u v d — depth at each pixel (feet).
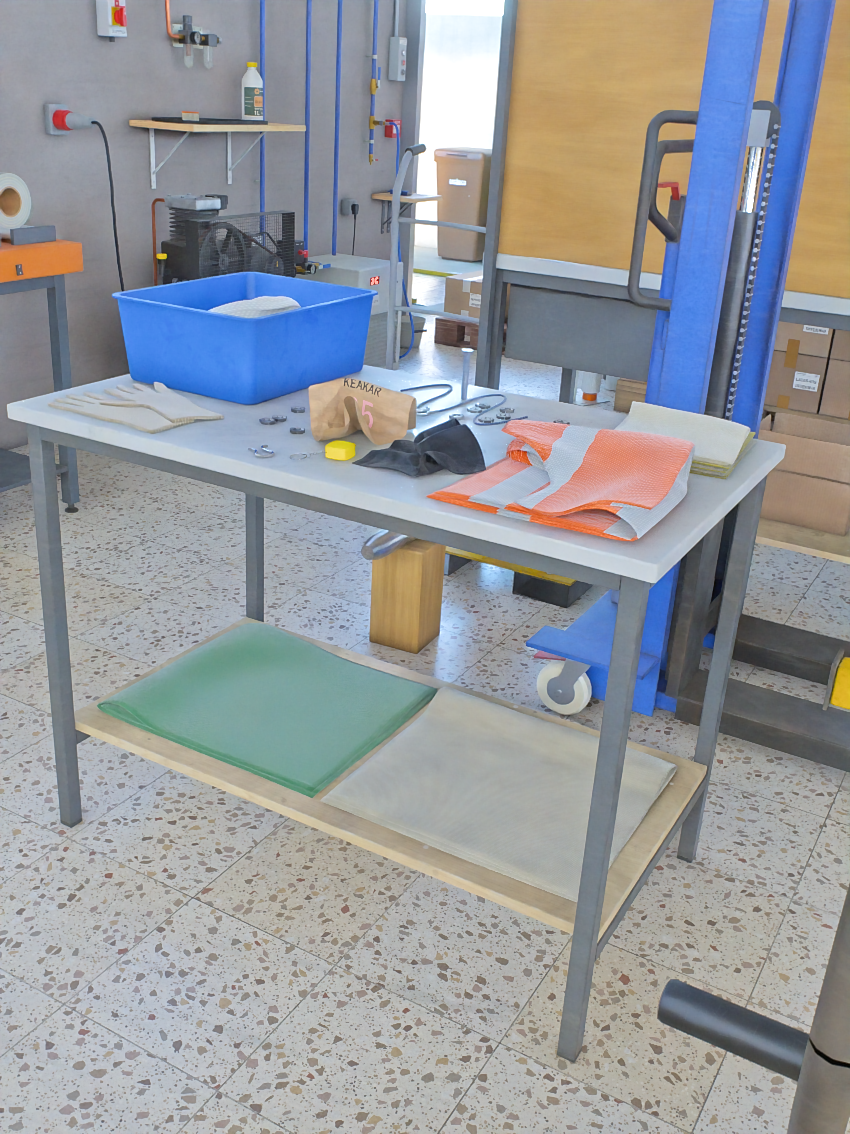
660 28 9.281
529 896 5.570
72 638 9.382
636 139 9.659
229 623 9.796
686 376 7.542
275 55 16.377
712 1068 5.562
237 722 6.896
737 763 8.153
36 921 6.260
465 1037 5.659
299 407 6.187
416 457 5.446
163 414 5.853
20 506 12.114
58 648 6.554
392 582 9.304
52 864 6.714
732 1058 5.627
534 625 10.088
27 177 13.132
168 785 7.521
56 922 6.261
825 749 7.970
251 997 5.828
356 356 6.979
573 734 6.808
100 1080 5.299
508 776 6.511
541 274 10.517
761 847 7.244
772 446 6.035
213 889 6.585
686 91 9.335
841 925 1.372
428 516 4.868
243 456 5.384
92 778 7.548
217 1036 5.580
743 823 7.475
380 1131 5.124
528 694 8.924
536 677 9.191
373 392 5.781
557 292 10.672
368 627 9.870
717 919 6.581
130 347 6.472
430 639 9.642
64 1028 5.574
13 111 12.750
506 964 6.148
